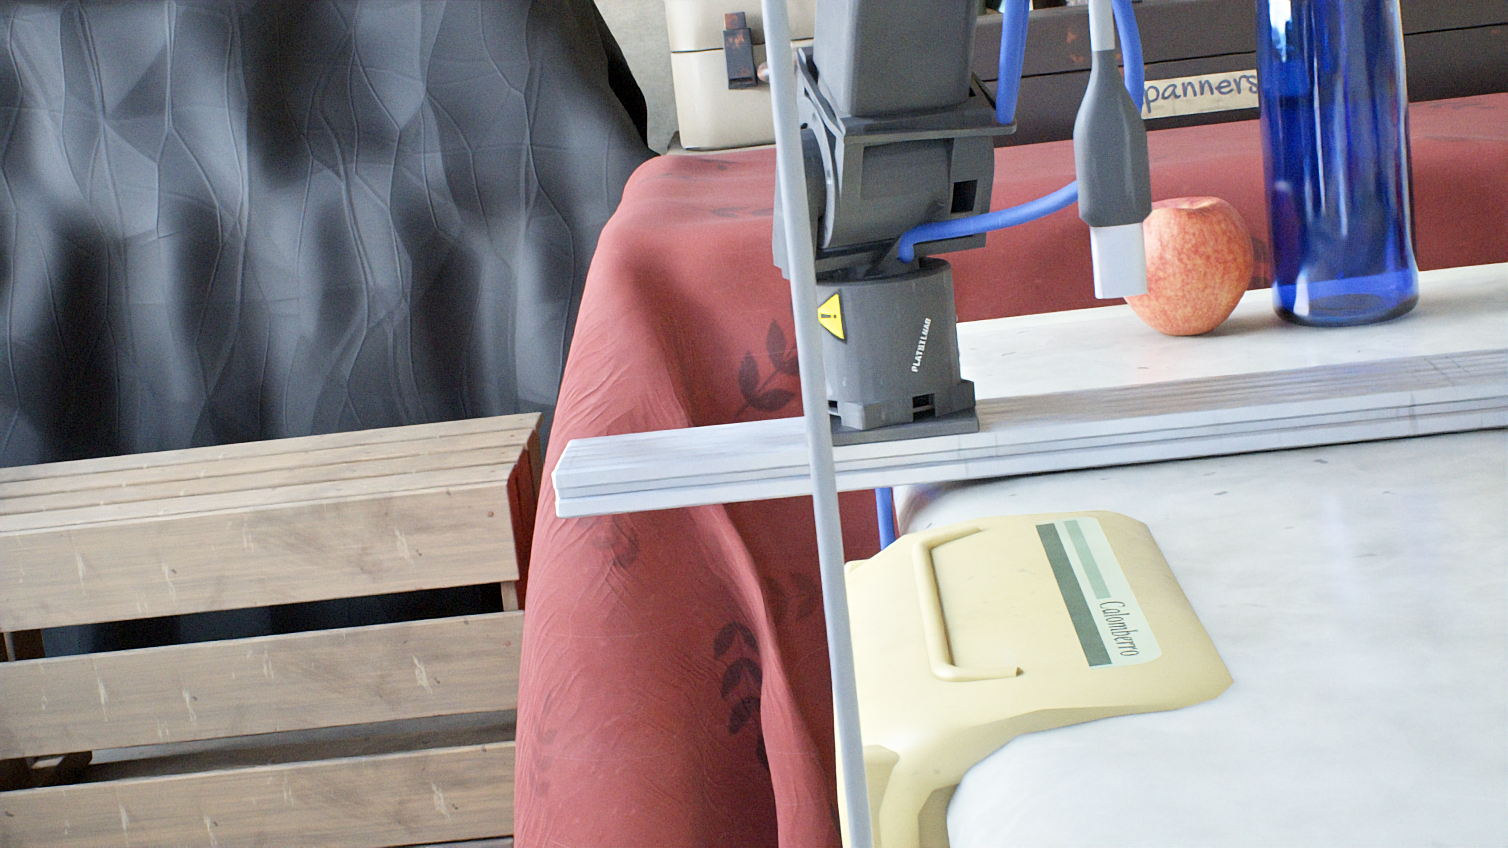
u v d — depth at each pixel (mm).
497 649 1792
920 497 979
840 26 875
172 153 2074
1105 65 454
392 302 2069
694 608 1489
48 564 1786
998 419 961
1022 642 722
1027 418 957
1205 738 645
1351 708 654
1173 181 1453
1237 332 1190
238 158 2060
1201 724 655
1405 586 755
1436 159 1443
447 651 1793
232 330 2089
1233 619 742
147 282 2083
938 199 917
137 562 1784
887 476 951
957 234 911
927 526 932
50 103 2095
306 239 2059
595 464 963
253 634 2135
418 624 1790
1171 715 665
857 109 886
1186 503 883
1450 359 977
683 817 1477
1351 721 644
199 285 2074
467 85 2100
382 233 2058
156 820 1827
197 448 2019
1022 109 1750
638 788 1462
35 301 2069
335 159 2063
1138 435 947
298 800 1821
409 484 1790
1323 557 796
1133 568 791
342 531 1776
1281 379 977
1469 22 1732
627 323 1453
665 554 1473
